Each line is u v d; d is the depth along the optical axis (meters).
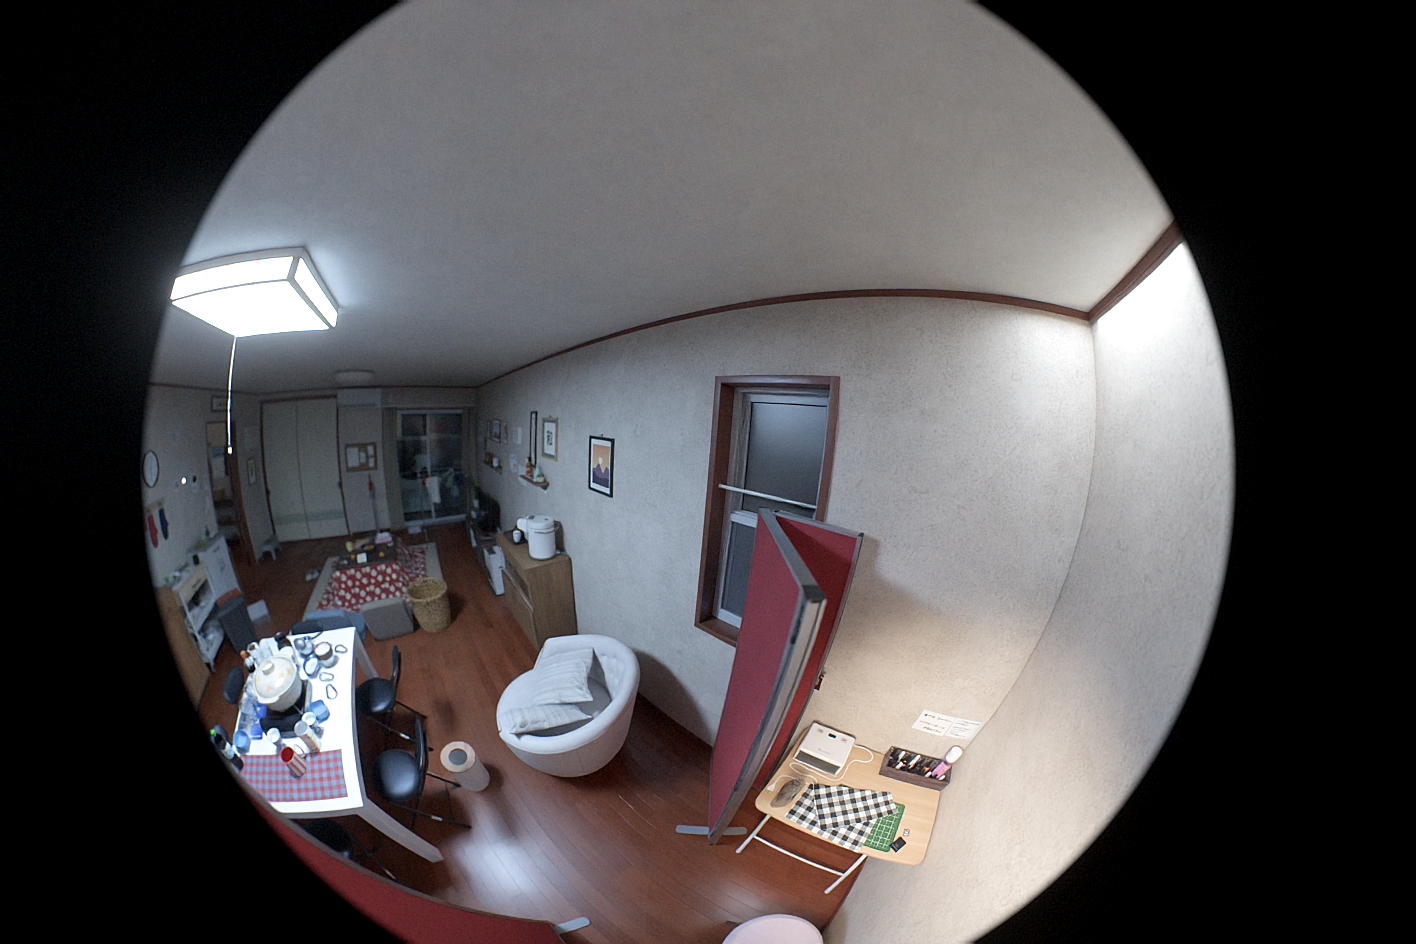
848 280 0.743
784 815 0.554
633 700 1.114
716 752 1.155
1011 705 0.398
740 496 1.338
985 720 0.486
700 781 1.143
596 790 1.009
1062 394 0.394
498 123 0.208
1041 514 0.467
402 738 0.827
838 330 0.859
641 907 0.350
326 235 0.229
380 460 3.284
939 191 0.272
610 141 0.310
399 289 0.679
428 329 1.203
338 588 1.577
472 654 1.816
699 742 1.426
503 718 1.063
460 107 0.142
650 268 0.839
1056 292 0.304
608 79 0.174
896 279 0.649
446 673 1.520
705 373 1.232
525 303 1.084
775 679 0.557
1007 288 0.430
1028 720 0.277
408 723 0.956
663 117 0.261
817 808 0.556
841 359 0.867
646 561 1.574
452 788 0.701
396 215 0.323
